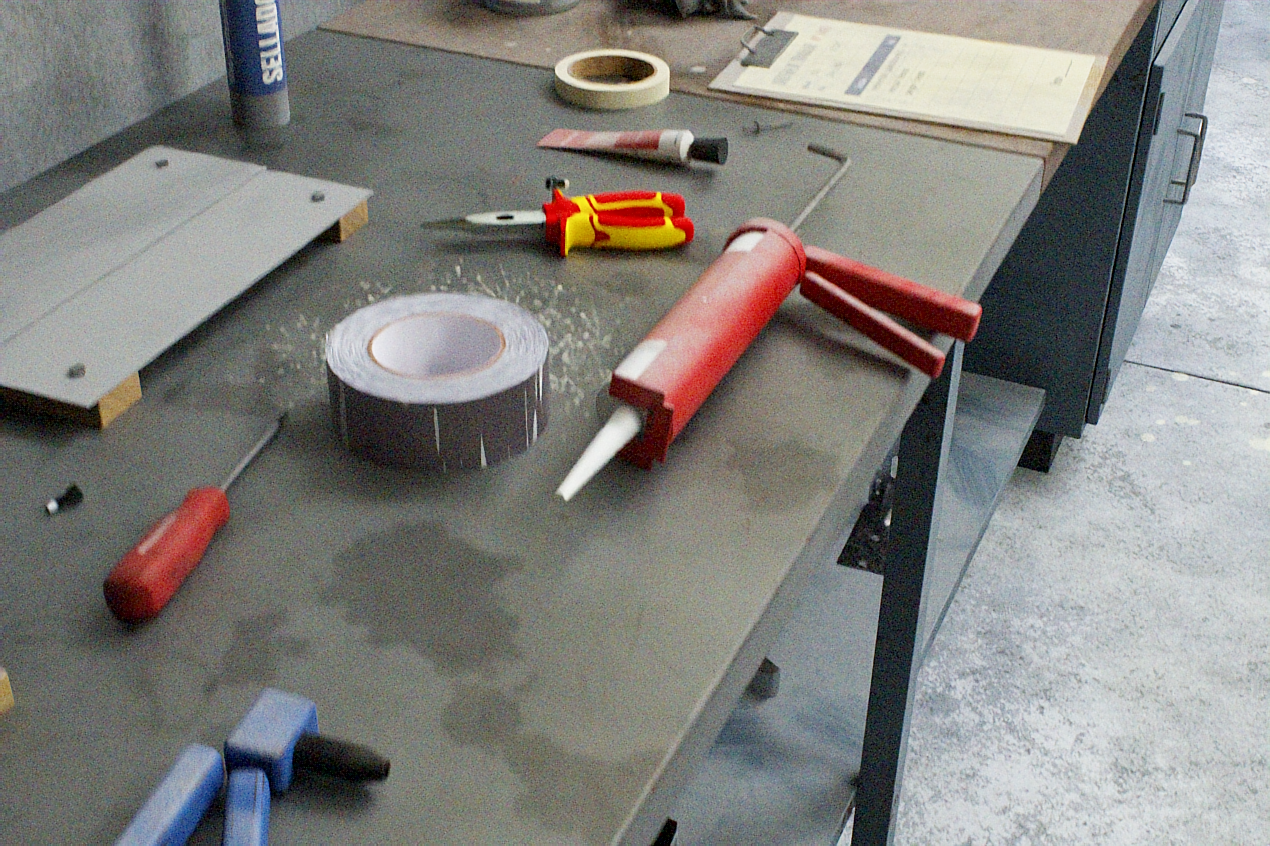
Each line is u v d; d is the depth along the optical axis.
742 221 1.269
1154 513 2.521
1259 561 2.421
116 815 0.737
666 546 0.915
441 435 0.959
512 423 0.976
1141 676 2.201
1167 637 2.271
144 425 1.011
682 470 0.979
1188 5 2.457
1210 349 2.955
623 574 0.893
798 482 0.970
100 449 0.988
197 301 1.100
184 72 1.476
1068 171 2.343
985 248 1.237
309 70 1.530
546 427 1.016
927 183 1.335
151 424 1.012
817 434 1.014
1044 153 1.392
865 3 1.721
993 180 1.342
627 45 1.599
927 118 1.444
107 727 0.785
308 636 0.845
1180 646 2.255
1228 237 3.349
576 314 1.139
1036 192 1.380
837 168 1.274
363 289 1.165
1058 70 1.549
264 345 1.096
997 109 1.462
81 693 0.805
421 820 0.738
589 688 0.815
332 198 1.240
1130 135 2.281
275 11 1.369
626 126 1.426
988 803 2.000
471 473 0.972
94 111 1.380
